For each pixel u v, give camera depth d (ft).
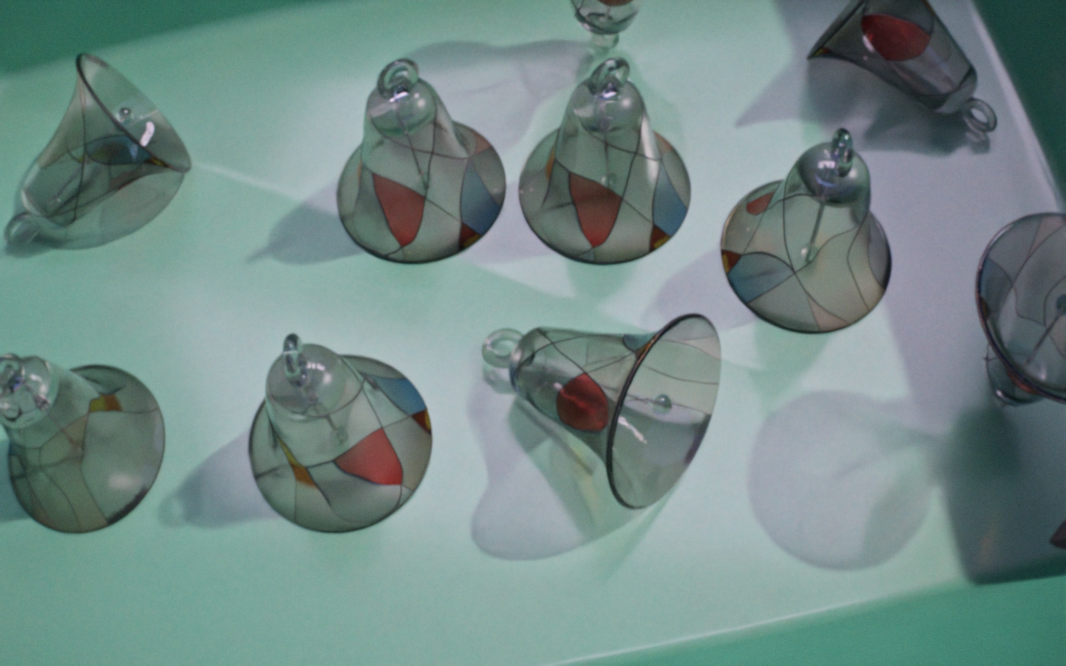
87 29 2.234
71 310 2.027
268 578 1.808
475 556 1.814
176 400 1.944
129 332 2.003
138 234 2.088
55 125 2.211
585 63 2.208
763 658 1.559
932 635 1.445
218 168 2.141
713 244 2.030
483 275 2.021
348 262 2.043
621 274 2.012
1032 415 1.871
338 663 1.748
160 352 1.984
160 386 1.956
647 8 2.263
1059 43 2.023
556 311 1.987
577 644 1.749
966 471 1.836
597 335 1.786
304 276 2.035
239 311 2.011
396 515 1.846
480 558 1.812
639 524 1.825
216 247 2.068
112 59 2.275
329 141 2.155
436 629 1.766
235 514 1.855
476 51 2.231
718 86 2.175
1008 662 1.186
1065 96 2.025
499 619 1.770
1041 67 2.083
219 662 1.752
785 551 1.796
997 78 2.172
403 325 1.987
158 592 1.802
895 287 1.983
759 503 1.831
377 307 2.003
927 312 1.960
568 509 1.840
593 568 1.799
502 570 1.803
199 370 1.966
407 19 2.274
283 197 2.106
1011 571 1.749
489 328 1.978
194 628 1.776
